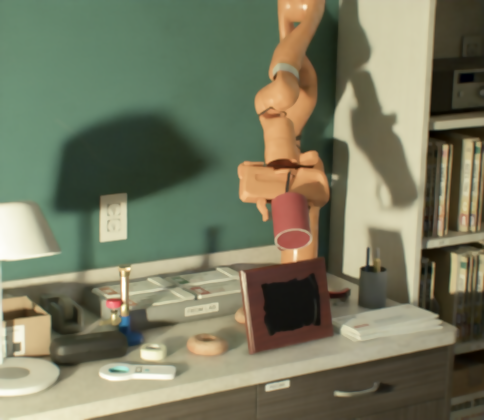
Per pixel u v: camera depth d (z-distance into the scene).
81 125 2.950
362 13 3.193
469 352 3.448
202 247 3.202
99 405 2.429
